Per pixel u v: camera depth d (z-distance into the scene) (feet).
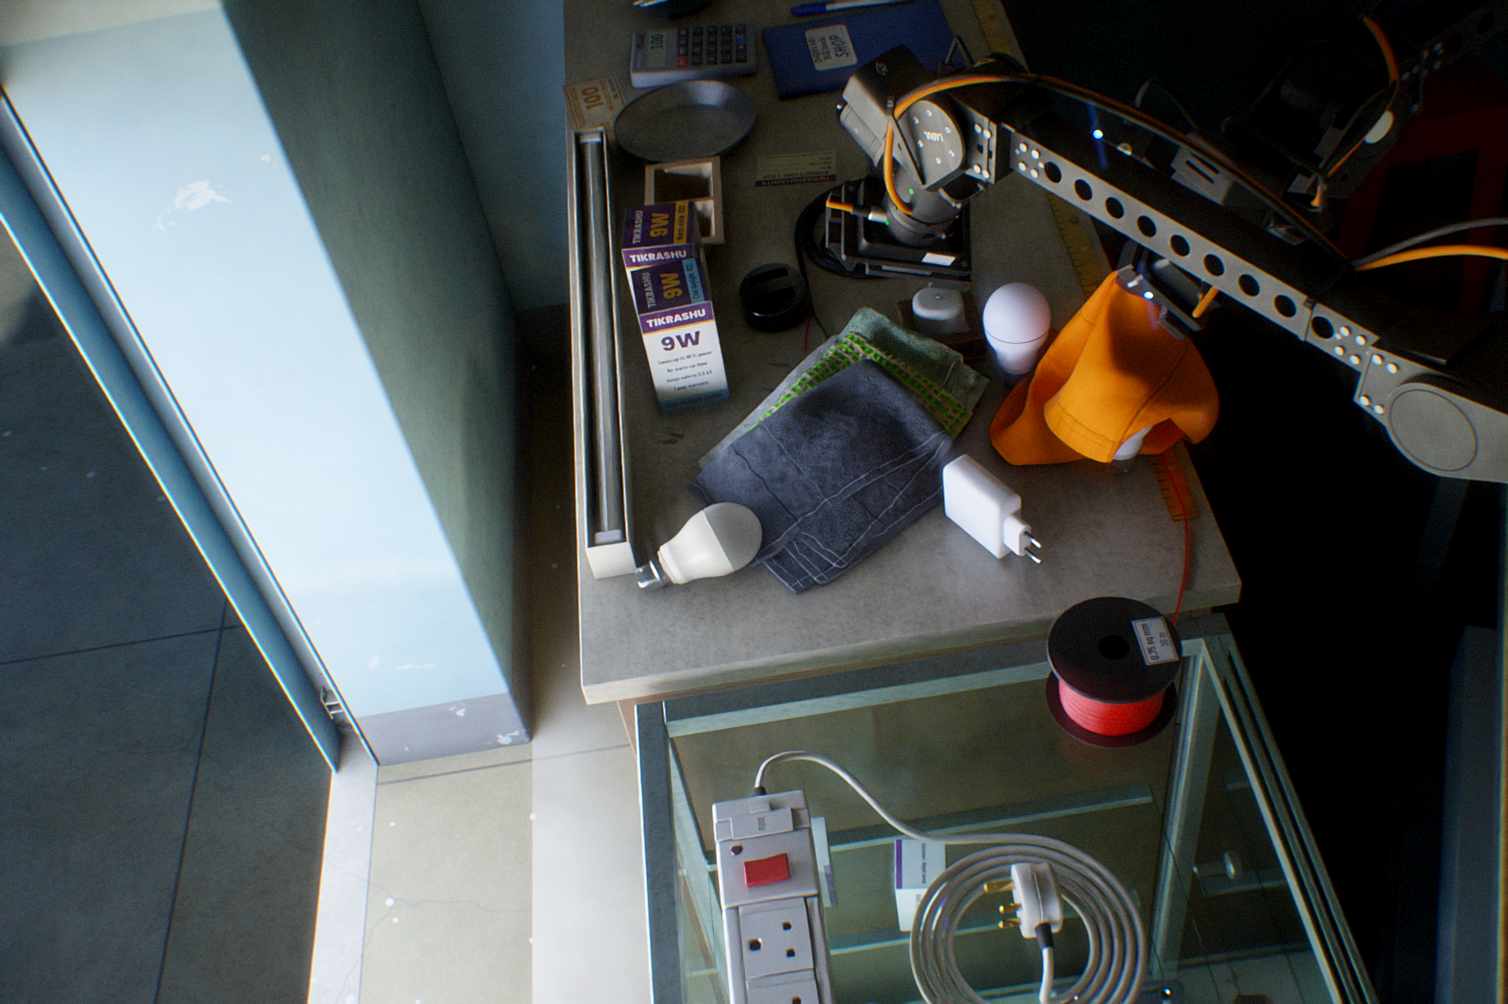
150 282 5.279
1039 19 8.033
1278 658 7.297
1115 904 3.365
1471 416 2.750
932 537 4.161
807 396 4.286
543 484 8.661
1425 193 9.147
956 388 4.460
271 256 5.254
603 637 4.060
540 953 6.710
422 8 7.624
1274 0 8.099
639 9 6.248
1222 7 8.096
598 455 4.375
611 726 7.483
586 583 4.195
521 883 6.956
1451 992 5.309
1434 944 5.767
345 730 7.625
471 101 8.028
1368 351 2.901
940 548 4.132
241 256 5.241
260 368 5.604
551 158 8.330
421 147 7.115
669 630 4.050
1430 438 2.856
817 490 4.153
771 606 4.065
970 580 4.045
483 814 7.228
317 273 5.326
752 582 4.128
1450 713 6.343
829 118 5.564
